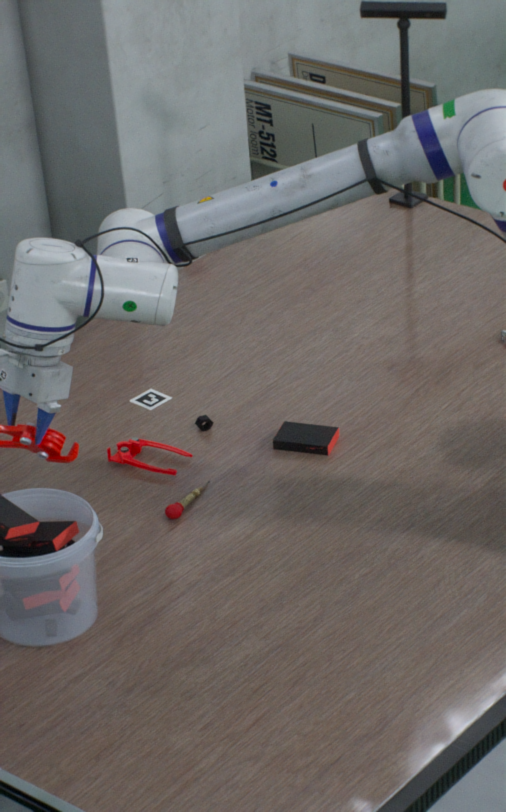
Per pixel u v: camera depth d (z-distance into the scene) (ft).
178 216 10.415
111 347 13.408
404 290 13.819
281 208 10.313
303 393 12.783
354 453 12.176
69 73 16.266
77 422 12.654
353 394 12.737
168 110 16.632
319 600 10.993
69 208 17.106
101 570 11.339
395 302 13.688
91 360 13.282
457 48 21.112
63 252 10.039
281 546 11.428
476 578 11.075
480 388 12.708
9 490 12.064
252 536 11.525
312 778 9.826
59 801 9.828
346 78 18.286
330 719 10.176
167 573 11.279
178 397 12.832
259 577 11.197
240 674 10.510
